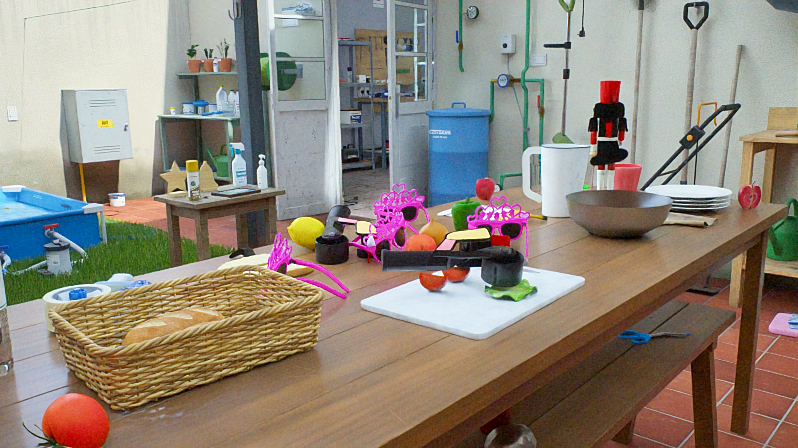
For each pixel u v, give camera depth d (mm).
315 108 5688
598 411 1440
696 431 1993
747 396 2170
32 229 4473
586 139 4307
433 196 4678
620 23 4042
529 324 1110
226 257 1561
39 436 709
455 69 4891
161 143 6896
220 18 6656
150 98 6807
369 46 8953
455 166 4533
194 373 938
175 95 7006
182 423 806
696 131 3243
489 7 4620
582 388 1547
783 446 2131
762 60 3574
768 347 2904
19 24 5838
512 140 4671
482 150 4565
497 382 921
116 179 6651
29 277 3952
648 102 4008
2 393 892
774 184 3633
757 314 2121
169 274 1431
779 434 2202
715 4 3681
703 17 3685
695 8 3752
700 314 2011
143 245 4704
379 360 978
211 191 3571
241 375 935
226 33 6631
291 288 1076
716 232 1732
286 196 5655
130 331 981
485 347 1019
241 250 1545
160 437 775
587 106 4266
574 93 4310
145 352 826
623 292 1266
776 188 3629
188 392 887
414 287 1279
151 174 6918
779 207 2040
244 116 3923
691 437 2192
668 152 3978
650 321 1960
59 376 941
